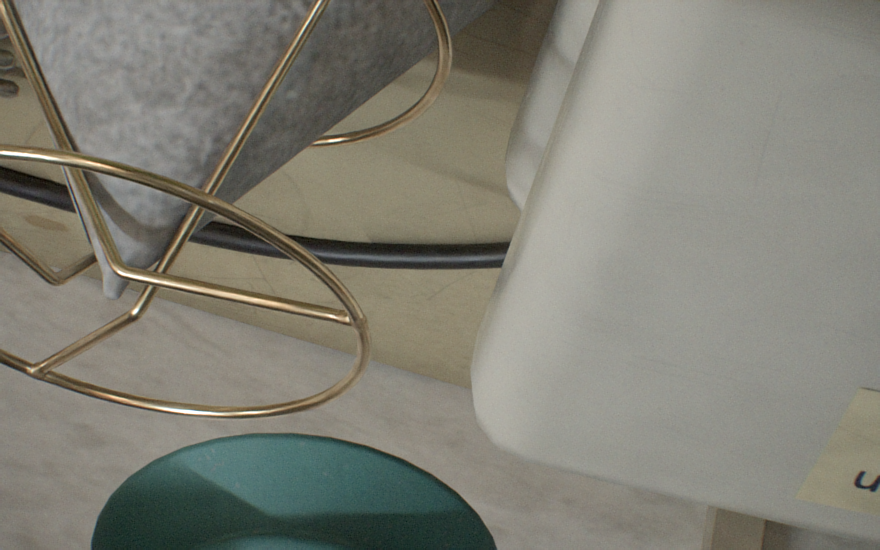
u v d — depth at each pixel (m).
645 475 0.409
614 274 0.358
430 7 0.407
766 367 0.373
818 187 0.331
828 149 0.323
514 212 0.541
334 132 0.524
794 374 0.373
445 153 0.523
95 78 0.398
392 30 0.417
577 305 0.369
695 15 0.306
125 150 0.396
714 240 0.346
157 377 0.613
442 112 0.508
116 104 0.396
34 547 0.585
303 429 0.617
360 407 0.624
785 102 0.316
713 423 0.390
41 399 0.602
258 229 0.363
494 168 0.525
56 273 0.397
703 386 0.381
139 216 0.397
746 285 0.354
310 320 0.613
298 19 0.401
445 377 0.628
